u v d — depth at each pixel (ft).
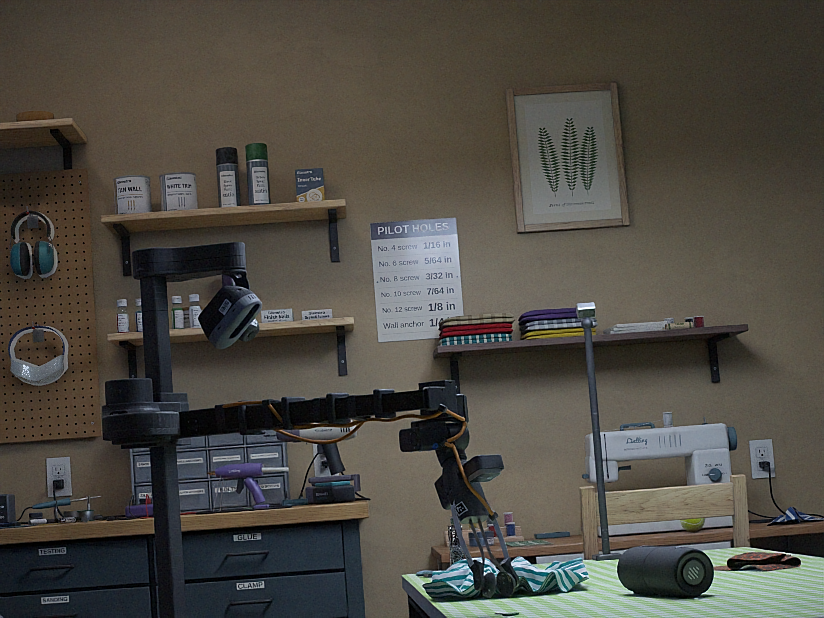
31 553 13.317
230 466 13.821
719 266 15.846
